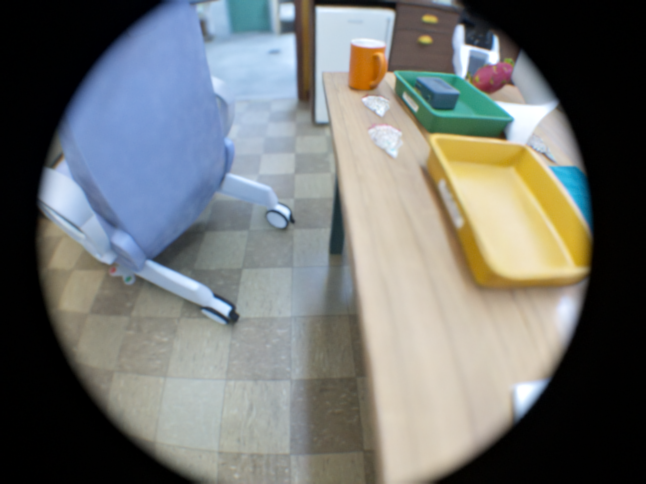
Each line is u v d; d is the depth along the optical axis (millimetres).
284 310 970
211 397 768
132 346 862
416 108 439
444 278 239
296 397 776
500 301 221
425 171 349
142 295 1000
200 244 1176
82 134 429
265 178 1493
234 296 1007
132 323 920
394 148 375
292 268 1092
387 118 453
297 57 1929
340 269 1088
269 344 887
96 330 890
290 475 630
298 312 965
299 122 1946
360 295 233
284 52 3397
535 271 191
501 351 192
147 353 849
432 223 285
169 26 489
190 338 894
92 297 983
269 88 2435
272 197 1112
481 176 338
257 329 922
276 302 991
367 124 436
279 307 978
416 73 512
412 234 274
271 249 1157
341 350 874
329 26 1350
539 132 453
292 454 669
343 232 1005
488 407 164
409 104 465
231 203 1355
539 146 407
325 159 1619
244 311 966
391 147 382
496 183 329
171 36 508
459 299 224
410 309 219
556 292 224
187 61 591
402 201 308
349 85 551
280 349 876
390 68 1568
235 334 908
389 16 1300
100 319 921
